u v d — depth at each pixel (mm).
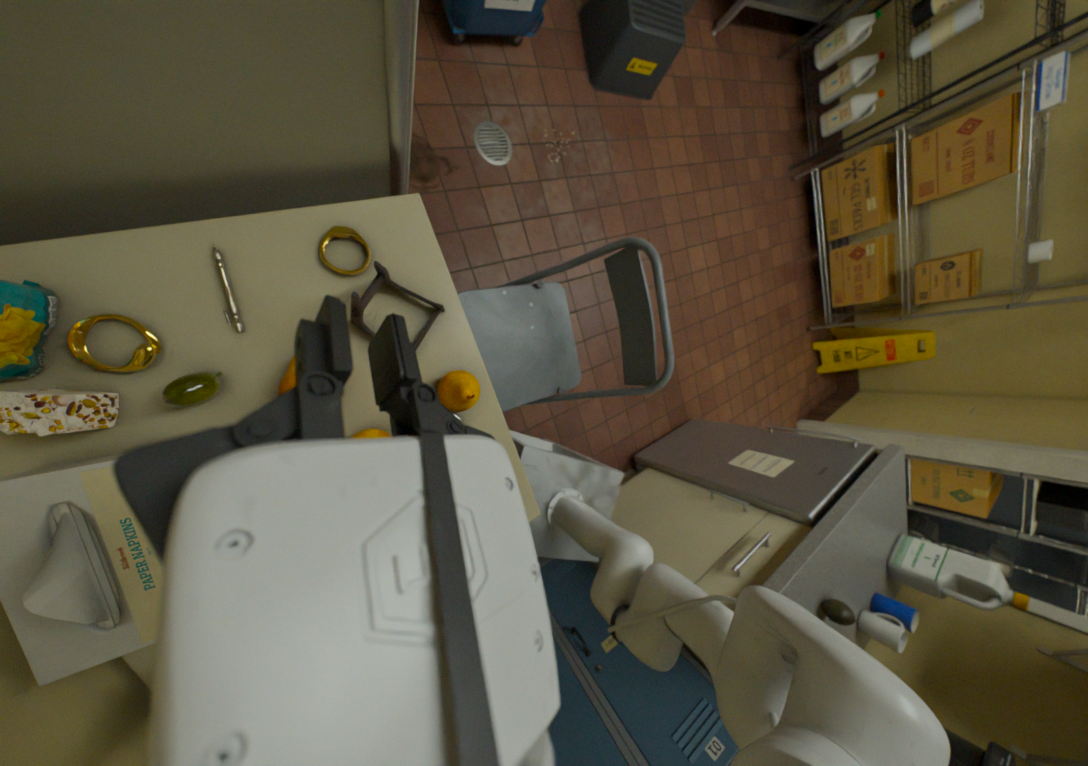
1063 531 2064
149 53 245
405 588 79
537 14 1133
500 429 585
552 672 99
